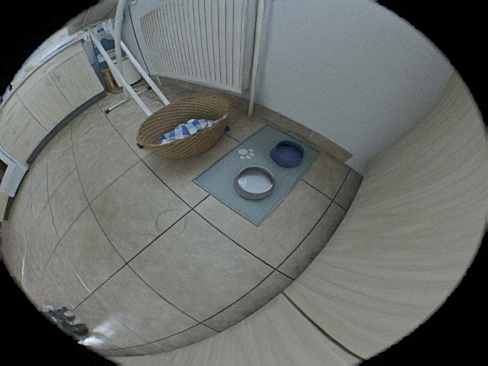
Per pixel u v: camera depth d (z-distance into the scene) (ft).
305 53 0.934
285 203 1.534
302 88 1.368
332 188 1.626
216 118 1.990
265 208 1.493
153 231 1.347
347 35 0.469
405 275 0.205
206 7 0.541
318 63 0.963
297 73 1.225
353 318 0.208
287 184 1.629
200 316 0.895
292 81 1.363
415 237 0.300
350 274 0.499
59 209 1.321
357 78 0.837
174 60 1.710
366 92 0.894
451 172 0.211
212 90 2.339
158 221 1.403
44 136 1.828
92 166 1.723
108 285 0.934
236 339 0.435
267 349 0.243
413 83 0.415
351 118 1.262
